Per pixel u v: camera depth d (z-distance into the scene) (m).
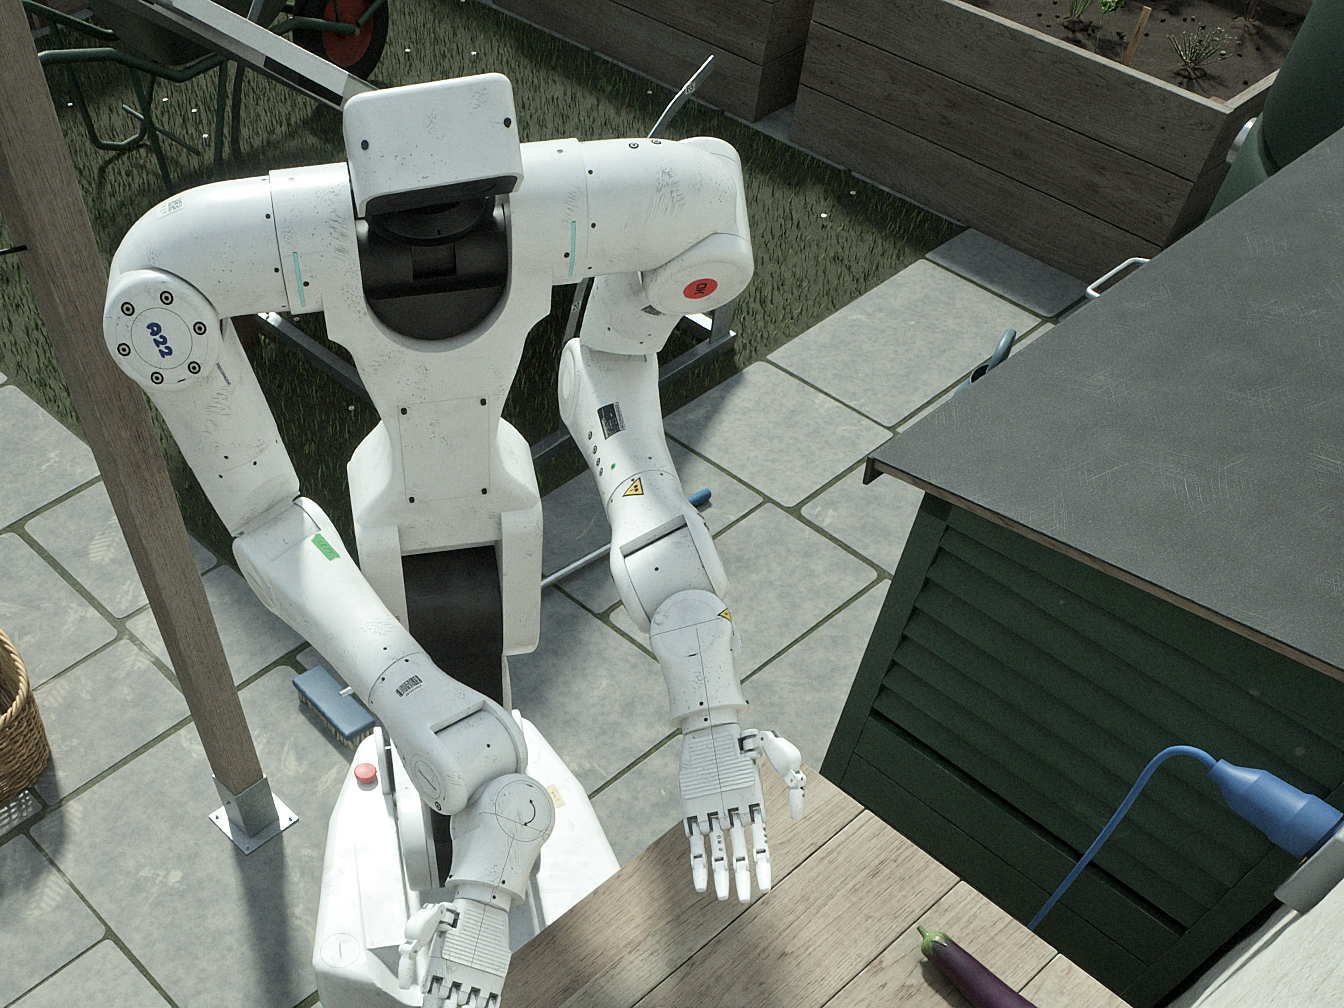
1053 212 3.145
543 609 2.655
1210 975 1.471
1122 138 2.904
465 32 4.015
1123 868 1.569
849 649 2.570
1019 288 3.195
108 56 3.064
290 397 3.057
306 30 3.584
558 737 2.475
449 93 0.788
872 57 3.243
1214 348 1.461
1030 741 1.551
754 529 2.761
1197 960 1.562
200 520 2.811
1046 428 1.404
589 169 0.871
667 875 1.292
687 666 1.045
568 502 2.825
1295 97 2.036
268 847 2.362
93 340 1.416
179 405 0.978
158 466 1.609
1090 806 1.549
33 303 3.306
